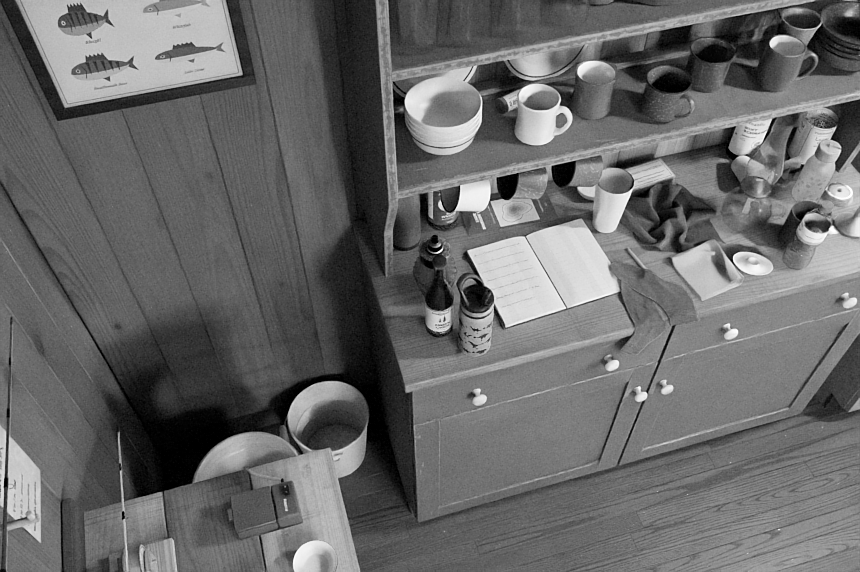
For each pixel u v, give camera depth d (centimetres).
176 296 205.7
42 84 149.0
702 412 236.6
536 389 194.1
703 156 215.0
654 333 185.5
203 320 216.3
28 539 135.5
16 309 156.4
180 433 255.3
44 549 141.6
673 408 228.3
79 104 155.2
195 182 178.9
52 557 144.5
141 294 201.5
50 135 159.4
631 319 183.5
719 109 171.7
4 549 111.3
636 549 241.5
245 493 158.5
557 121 169.7
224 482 164.9
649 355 197.1
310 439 262.9
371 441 263.2
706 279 189.6
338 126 178.2
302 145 179.4
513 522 246.7
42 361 164.7
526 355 178.1
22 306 160.3
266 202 189.5
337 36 160.9
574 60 176.6
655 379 208.5
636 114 170.9
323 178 188.8
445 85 163.1
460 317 169.6
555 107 158.9
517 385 189.8
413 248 195.7
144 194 177.4
